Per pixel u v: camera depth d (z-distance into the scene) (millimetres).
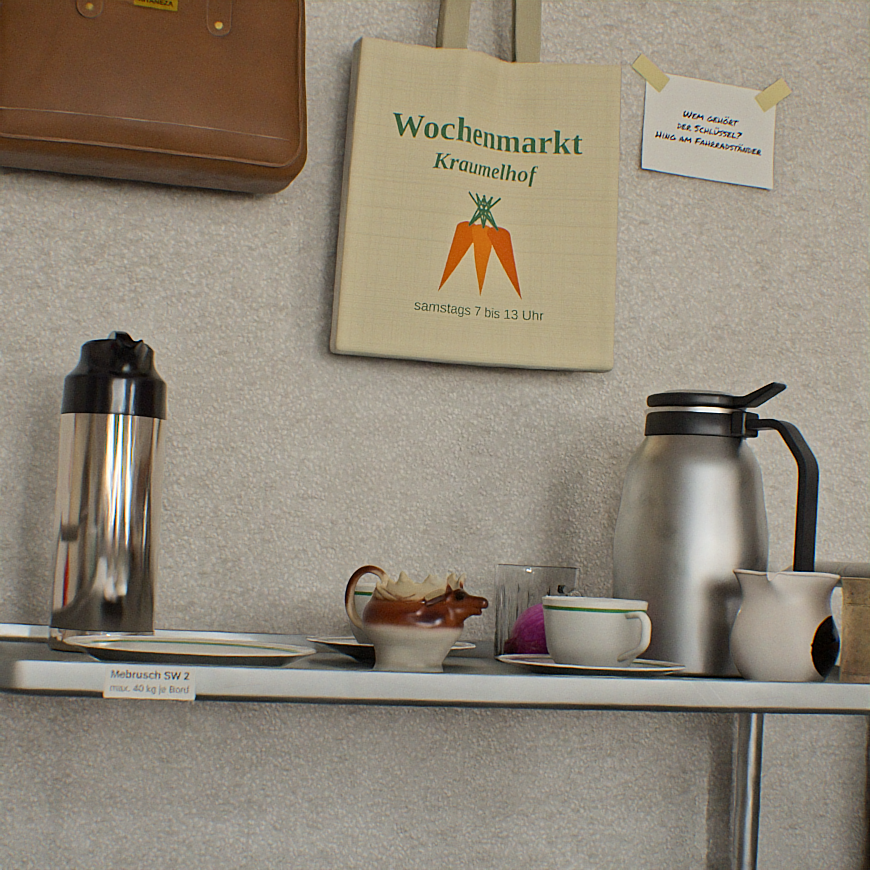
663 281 1864
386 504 1772
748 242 1893
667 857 1836
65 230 1698
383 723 1761
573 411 1830
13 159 1616
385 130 1730
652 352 1857
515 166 1774
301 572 1745
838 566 1719
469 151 1742
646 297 1858
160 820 1697
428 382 1789
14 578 1670
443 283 1730
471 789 1782
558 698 1273
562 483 1823
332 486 1758
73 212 1700
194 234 1732
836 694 1333
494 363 1745
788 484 1893
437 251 1728
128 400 1518
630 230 1856
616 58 1861
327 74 1775
